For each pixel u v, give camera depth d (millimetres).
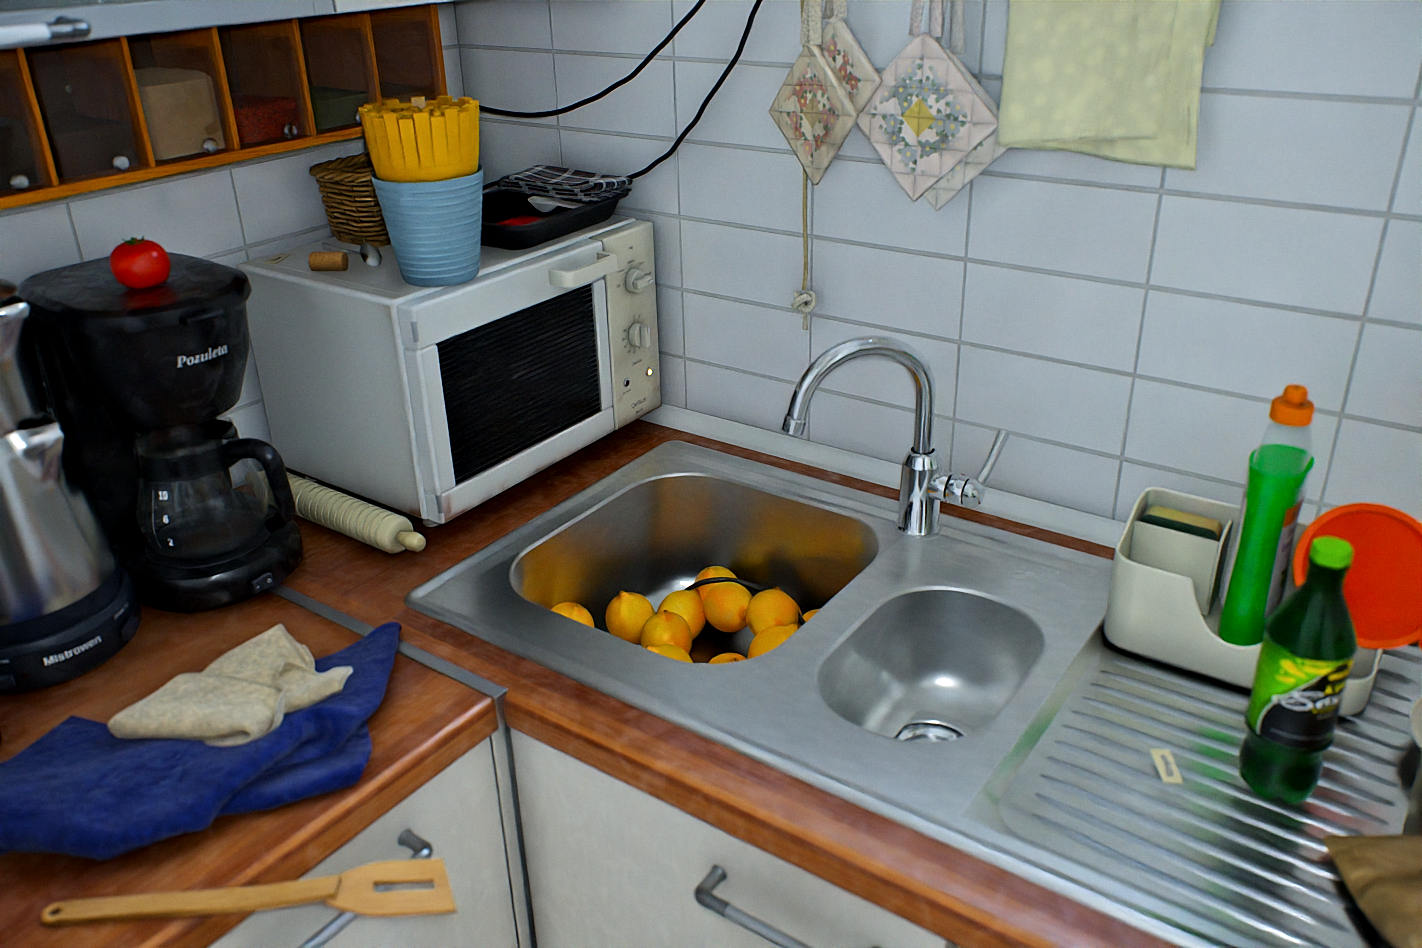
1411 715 993
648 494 1491
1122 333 1226
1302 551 998
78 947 833
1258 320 1142
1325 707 875
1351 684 1015
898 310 1373
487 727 1084
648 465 1519
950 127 1199
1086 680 1092
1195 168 1078
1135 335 1219
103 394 1135
